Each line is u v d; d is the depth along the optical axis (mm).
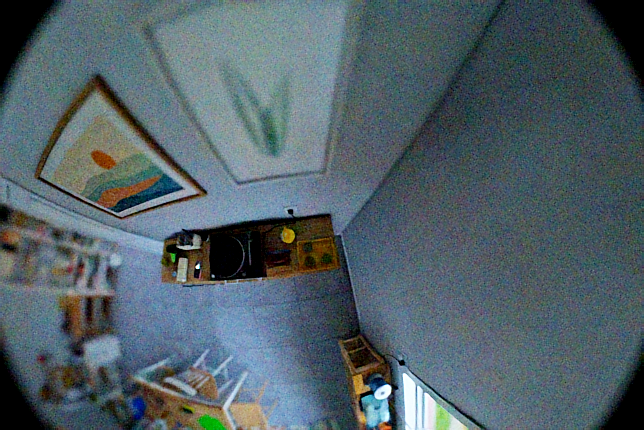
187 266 813
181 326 1115
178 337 1034
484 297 232
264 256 902
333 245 946
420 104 305
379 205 844
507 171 163
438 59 159
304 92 258
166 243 841
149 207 435
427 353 418
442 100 271
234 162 416
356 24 111
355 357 1030
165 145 248
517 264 151
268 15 84
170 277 747
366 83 254
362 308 1354
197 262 832
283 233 910
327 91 264
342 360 1264
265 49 144
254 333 1297
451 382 236
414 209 547
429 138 382
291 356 1238
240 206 726
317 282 1630
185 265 791
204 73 142
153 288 1201
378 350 963
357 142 463
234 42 112
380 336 935
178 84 132
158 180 334
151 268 1305
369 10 88
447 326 350
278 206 829
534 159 93
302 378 1122
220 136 305
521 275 137
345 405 963
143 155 220
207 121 247
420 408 382
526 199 129
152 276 1264
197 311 1261
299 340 1334
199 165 379
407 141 471
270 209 844
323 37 140
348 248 1647
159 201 434
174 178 366
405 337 610
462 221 323
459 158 293
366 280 1193
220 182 500
